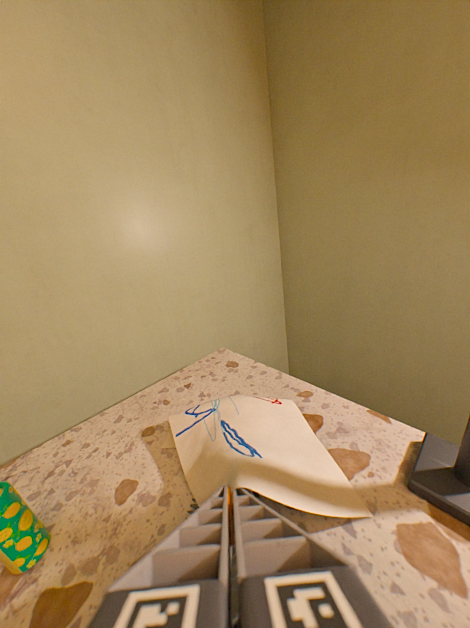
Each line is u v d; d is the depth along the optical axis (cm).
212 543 8.6
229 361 39.1
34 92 28.5
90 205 34.5
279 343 76.5
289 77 50.0
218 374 35.8
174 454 23.1
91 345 37.9
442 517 15.1
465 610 11.5
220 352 42.9
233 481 14.0
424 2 33.4
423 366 50.2
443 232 40.4
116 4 32.5
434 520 15.0
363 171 46.0
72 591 14.6
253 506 10.4
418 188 40.8
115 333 40.1
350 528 15.3
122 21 33.2
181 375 37.3
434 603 11.9
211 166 47.4
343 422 23.5
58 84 29.9
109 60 33.0
